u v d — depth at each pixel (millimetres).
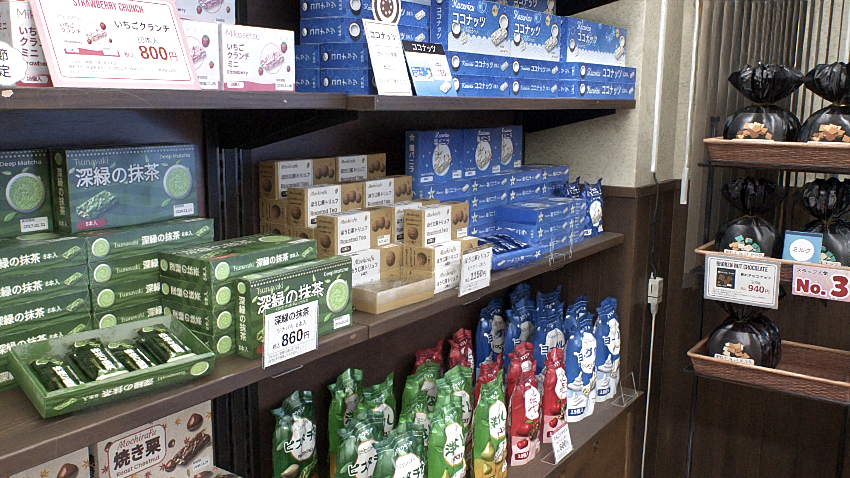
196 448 1370
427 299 1458
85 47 901
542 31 1753
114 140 1241
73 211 1072
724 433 2470
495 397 1663
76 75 882
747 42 2111
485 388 1646
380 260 1463
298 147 1579
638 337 2326
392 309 1383
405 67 1316
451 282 1542
